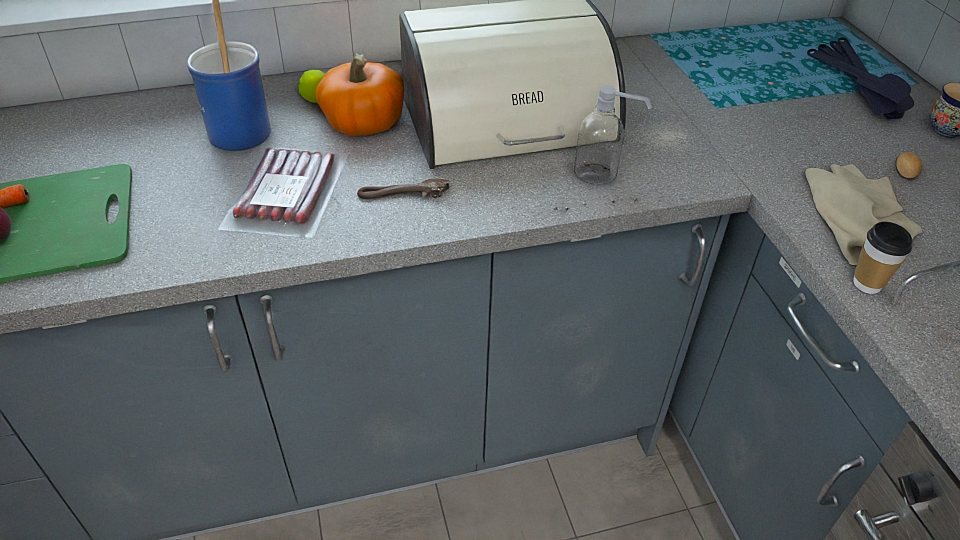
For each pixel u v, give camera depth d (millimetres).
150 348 1270
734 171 1395
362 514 1860
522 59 1364
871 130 1513
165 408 1381
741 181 1373
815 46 1771
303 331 1340
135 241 1214
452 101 1332
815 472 1362
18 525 1503
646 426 1964
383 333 1399
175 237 1223
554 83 1371
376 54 1638
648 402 1813
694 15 1782
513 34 1386
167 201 1289
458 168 1378
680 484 1943
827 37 1808
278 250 1207
